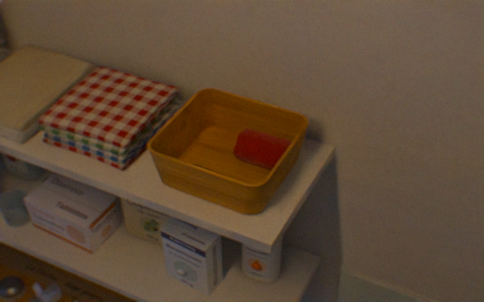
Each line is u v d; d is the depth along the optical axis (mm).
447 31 903
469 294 1226
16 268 1875
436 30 909
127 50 1221
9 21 1324
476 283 1198
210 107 1145
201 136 1152
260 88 1130
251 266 1282
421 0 891
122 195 1073
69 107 1117
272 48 1061
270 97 1133
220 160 1107
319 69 1045
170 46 1163
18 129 1119
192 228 1220
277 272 1291
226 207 1024
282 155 999
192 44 1136
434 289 1261
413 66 963
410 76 977
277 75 1093
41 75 1222
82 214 1327
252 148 1064
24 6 1273
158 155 1001
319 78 1057
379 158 1109
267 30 1042
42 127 1113
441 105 985
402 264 1257
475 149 1008
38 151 1132
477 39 890
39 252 1368
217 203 1027
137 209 1320
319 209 1264
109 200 1356
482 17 867
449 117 992
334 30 985
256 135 1073
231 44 1096
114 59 1254
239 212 1019
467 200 1081
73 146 1120
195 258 1219
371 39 966
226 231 1005
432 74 957
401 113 1028
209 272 1239
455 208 1104
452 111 983
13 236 1401
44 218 1368
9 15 1312
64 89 1193
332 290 1415
